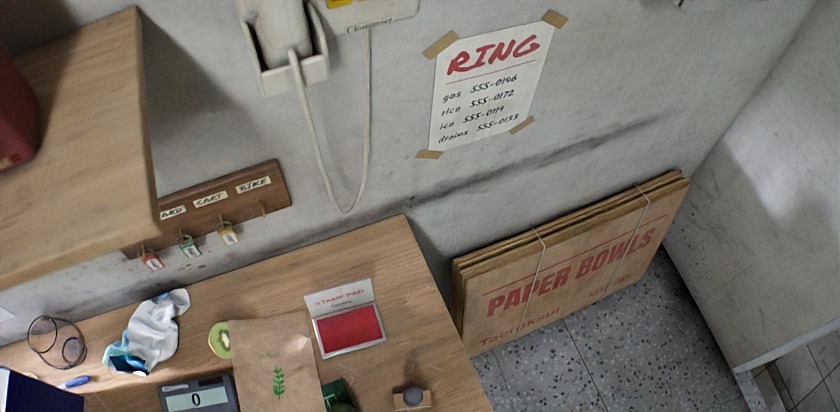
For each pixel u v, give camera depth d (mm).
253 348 778
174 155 571
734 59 924
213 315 812
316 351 789
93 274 699
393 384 766
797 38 948
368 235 892
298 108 593
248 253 831
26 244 275
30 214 286
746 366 1432
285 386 757
